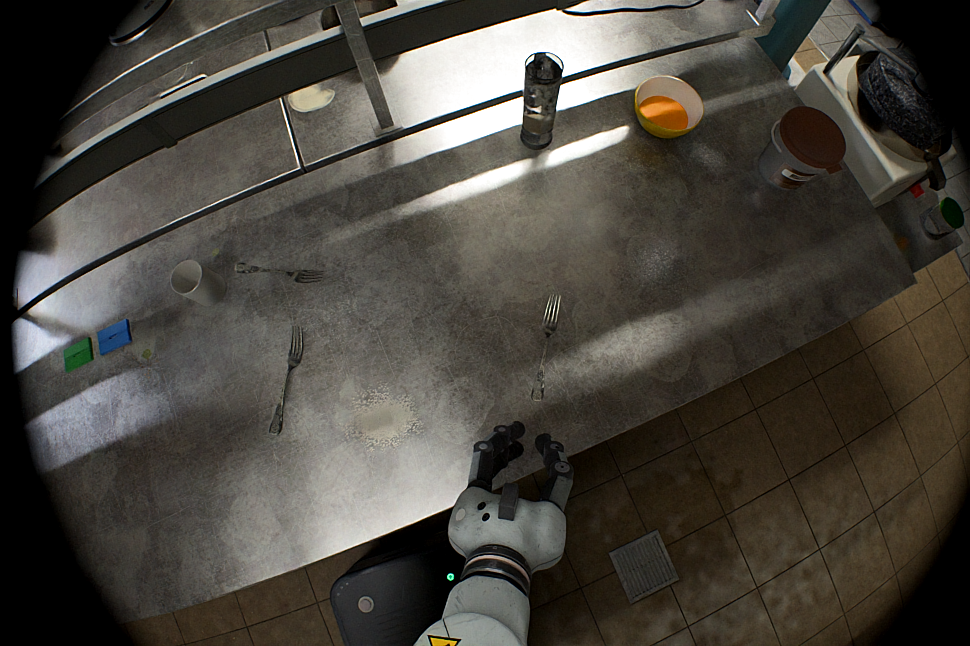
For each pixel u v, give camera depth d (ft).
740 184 2.749
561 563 4.858
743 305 2.543
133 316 2.492
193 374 2.408
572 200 2.702
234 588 2.124
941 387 5.379
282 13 1.368
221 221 2.653
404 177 2.732
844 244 2.656
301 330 2.407
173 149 2.796
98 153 1.970
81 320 2.482
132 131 1.979
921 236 3.709
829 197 2.742
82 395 2.362
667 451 5.179
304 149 2.785
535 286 2.559
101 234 2.634
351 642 3.871
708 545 4.906
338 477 2.283
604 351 2.466
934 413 5.288
